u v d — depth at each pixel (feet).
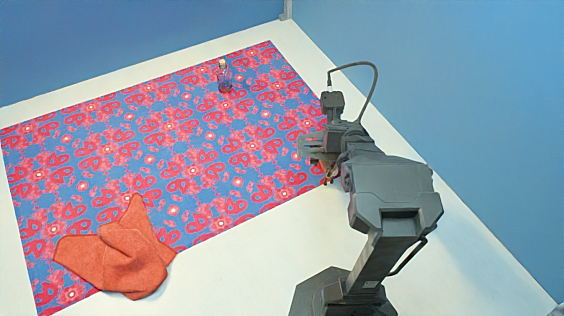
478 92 2.705
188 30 4.111
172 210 3.135
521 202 2.738
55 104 3.745
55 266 2.852
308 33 4.381
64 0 3.329
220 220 3.096
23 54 3.470
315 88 3.950
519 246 2.903
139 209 3.067
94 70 3.908
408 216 1.536
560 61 2.150
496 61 2.494
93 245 2.926
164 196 3.205
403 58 3.221
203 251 2.952
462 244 3.035
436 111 3.124
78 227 3.031
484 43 2.519
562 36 2.091
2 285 2.767
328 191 3.275
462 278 2.882
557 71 2.185
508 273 2.911
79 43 3.647
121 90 3.864
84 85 3.896
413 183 1.562
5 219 3.056
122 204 3.154
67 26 3.489
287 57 4.202
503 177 2.793
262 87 3.934
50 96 3.802
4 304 2.694
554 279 2.736
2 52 3.372
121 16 3.665
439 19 2.756
